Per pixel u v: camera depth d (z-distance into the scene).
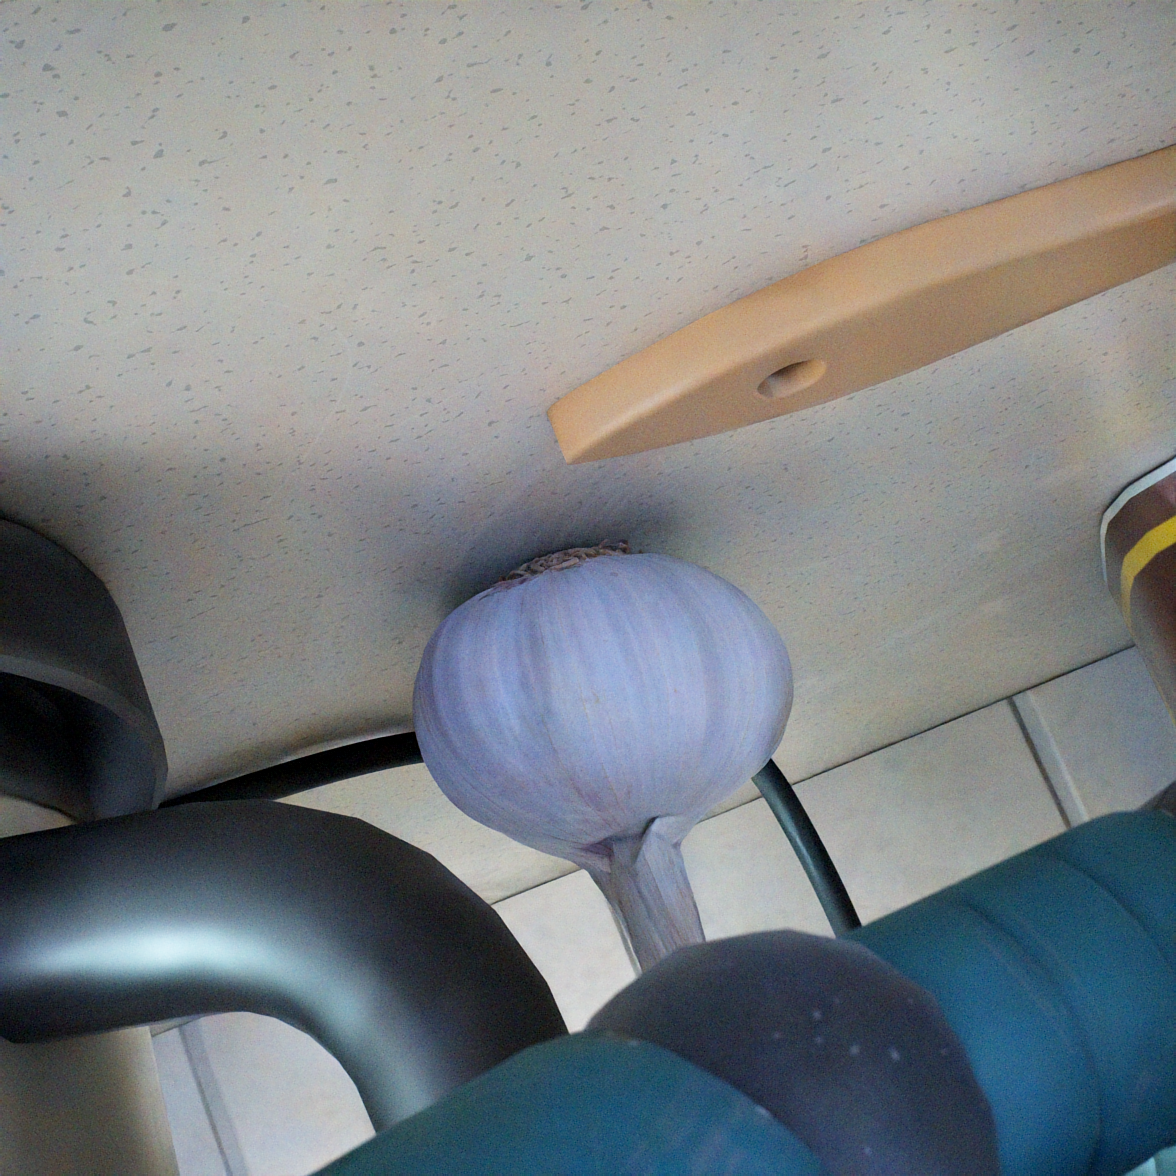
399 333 0.271
